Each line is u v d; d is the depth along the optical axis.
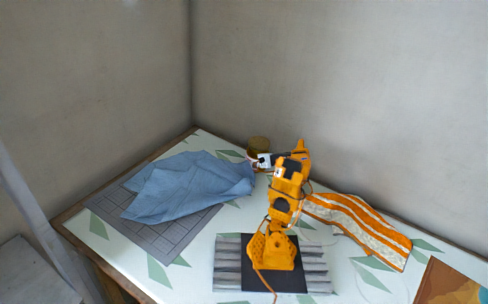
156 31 0.765
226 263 0.609
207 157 0.903
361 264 0.670
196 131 1.033
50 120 0.614
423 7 0.547
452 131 0.626
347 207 0.761
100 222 0.695
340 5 0.621
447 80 0.585
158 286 0.588
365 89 0.682
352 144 0.772
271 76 0.803
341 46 0.662
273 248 0.560
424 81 0.607
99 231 0.676
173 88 0.917
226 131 1.014
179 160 0.894
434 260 0.695
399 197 0.776
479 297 0.631
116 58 0.692
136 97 0.797
